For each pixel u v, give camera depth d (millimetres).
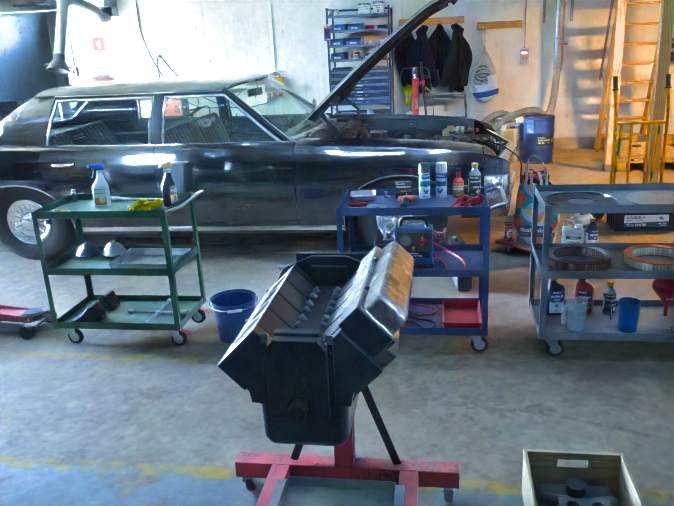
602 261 3527
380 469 2528
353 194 3934
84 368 3813
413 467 2527
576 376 3454
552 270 3588
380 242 5255
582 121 9485
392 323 1711
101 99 5396
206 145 5193
